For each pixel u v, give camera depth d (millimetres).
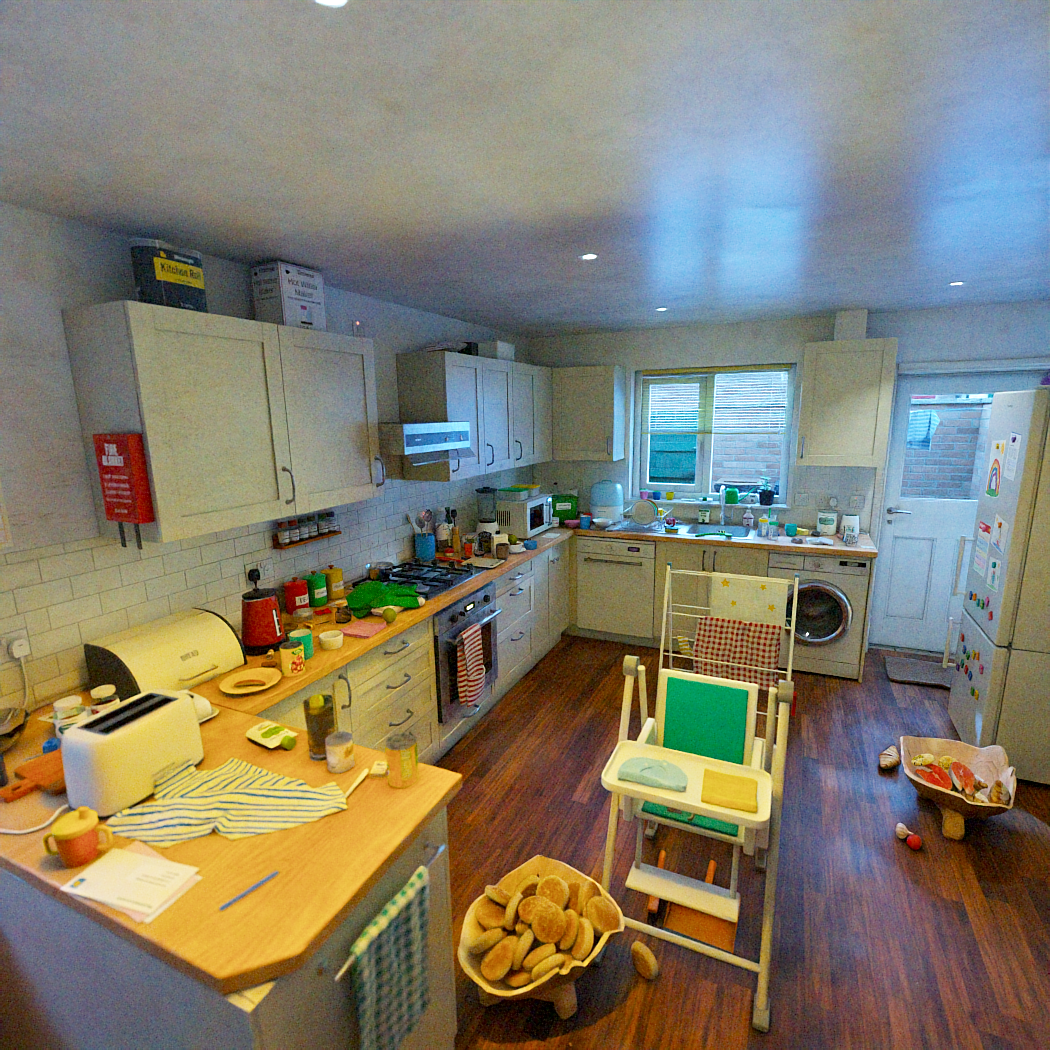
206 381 1906
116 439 1725
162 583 2143
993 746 2595
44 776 1434
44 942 1197
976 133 1323
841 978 1842
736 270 2602
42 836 1253
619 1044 1660
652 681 3874
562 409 4565
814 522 4257
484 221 1879
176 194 1609
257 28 925
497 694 3623
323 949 1065
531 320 3936
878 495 4041
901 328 3818
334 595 2819
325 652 2200
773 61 1036
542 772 2917
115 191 1581
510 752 3092
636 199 1704
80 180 1505
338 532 2876
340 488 2508
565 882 1971
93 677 1852
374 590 2704
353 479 2578
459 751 3109
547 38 962
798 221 1930
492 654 3327
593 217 1857
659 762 1818
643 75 1073
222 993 940
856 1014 1732
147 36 941
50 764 1483
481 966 1673
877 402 3656
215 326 1912
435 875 1413
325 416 2398
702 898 1790
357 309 2983
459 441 3090
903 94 1153
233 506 2032
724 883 2217
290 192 1608
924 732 3219
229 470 2007
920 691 3680
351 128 1254
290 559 2689
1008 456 2700
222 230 1927
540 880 1974
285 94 1117
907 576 4249
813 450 3859
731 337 4253
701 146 1367
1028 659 2644
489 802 2699
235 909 1060
